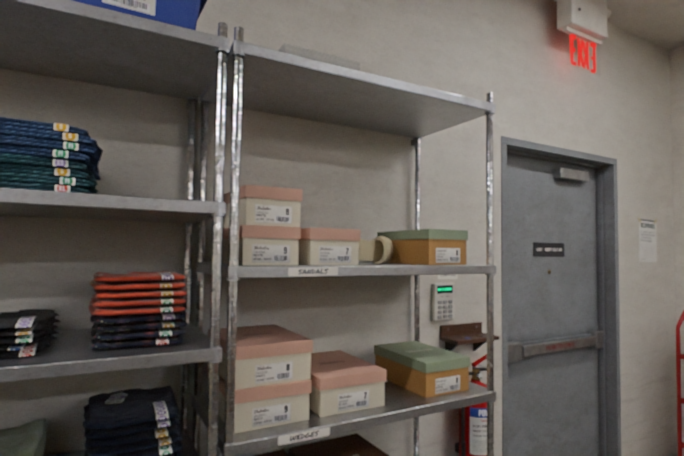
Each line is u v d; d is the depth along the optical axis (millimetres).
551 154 2485
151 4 1119
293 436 1158
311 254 1269
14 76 1272
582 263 2718
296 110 1585
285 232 1227
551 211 2591
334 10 1800
